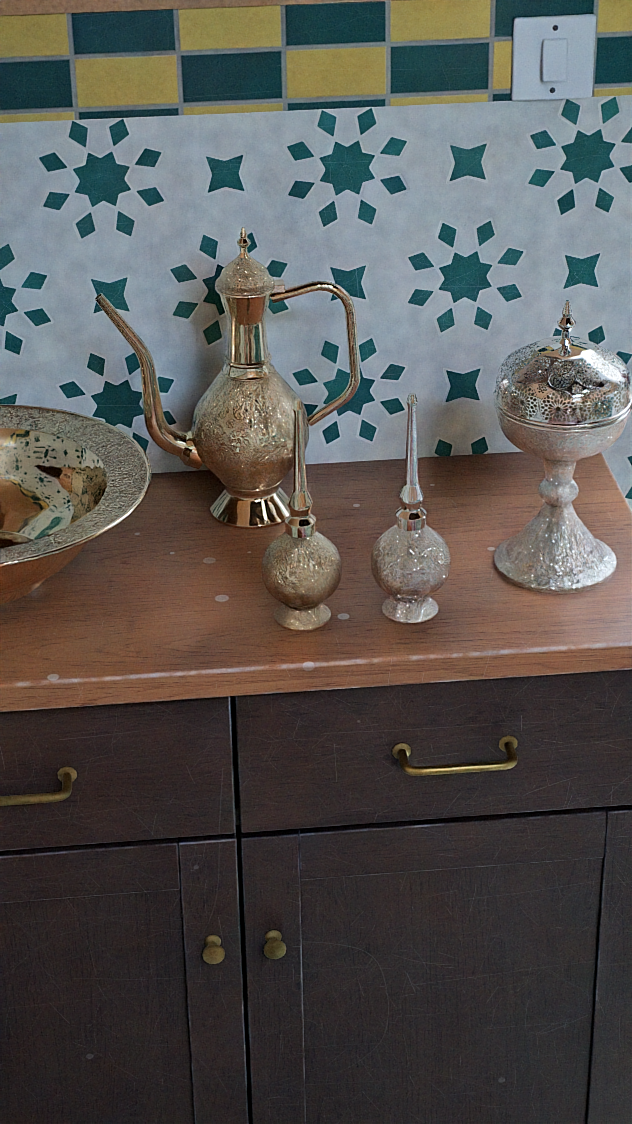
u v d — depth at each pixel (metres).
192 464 1.989
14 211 1.961
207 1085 2.034
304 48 1.911
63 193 1.957
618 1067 2.078
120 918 1.928
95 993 1.970
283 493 2.027
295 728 1.834
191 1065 2.021
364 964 1.987
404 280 2.037
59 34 1.882
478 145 1.976
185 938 1.940
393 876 1.937
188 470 2.116
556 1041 2.062
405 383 2.093
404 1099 2.080
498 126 1.969
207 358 2.057
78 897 1.911
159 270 2.005
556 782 1.893
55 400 2.062
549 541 1.887
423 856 1.921
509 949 1.996
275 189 1.977
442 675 1.797
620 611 1.848
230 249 2.002
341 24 1.904
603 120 1.977
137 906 1.923
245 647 1.803
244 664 1.778
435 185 1.991
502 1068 2.073
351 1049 2.039
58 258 1.989
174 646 1.806
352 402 2.097
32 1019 1.978
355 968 1.988
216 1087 2.036
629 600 1.866
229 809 1.871
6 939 1.927
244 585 1.901
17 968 1.945
